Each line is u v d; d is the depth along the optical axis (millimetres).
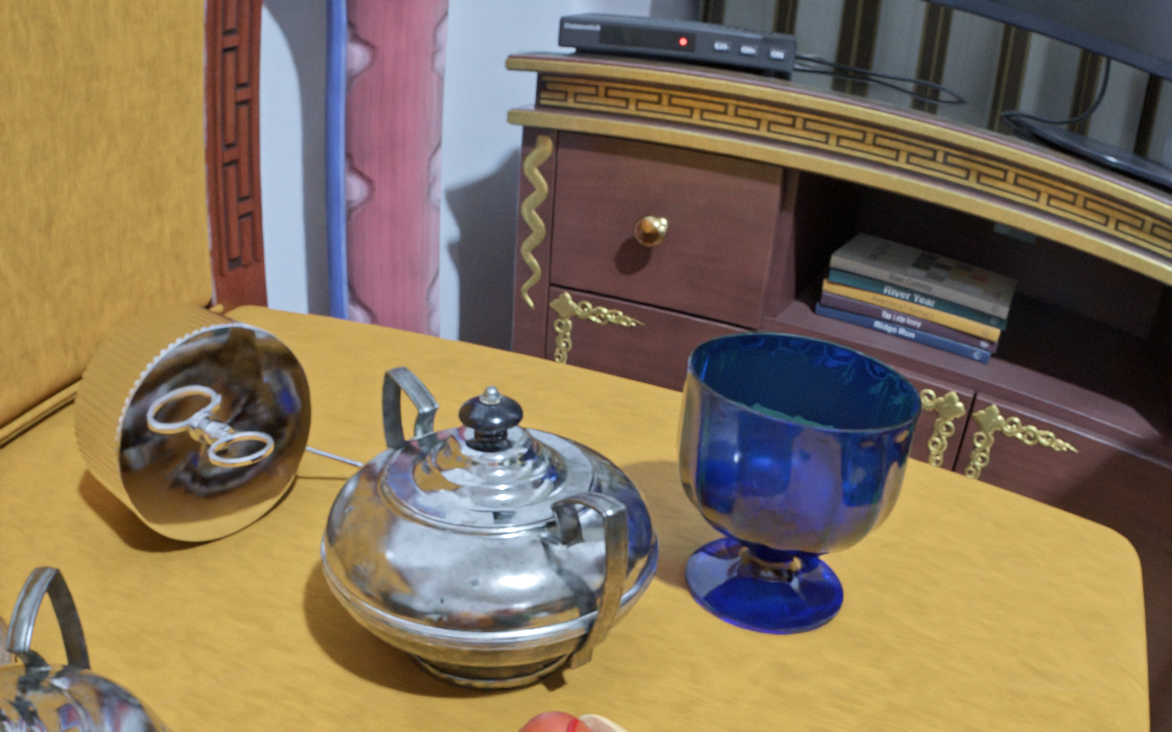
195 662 403
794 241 907
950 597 493
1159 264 712
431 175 783
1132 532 904
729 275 913
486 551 346
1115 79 1021
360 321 857
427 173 776
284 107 763
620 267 950
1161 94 1014
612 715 403
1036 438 888
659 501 531
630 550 371
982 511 567
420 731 385
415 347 670
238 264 704
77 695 272
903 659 450
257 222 697
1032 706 435
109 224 537
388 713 391
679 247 913
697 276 926
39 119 433
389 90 699
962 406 902
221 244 671
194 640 413
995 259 1154
